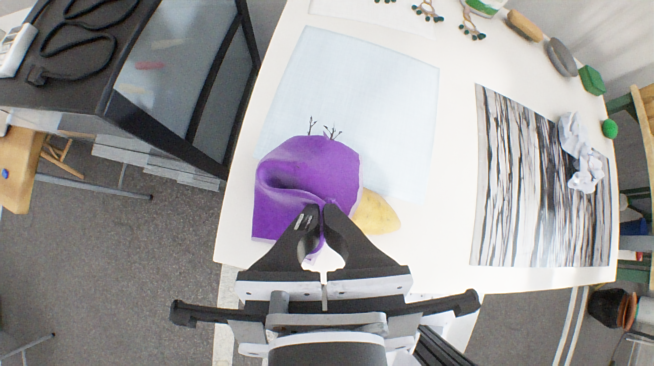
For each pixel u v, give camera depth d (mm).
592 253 277
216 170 526
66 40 166
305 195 170
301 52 270
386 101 270
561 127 286
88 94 160
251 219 237
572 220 279
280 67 266
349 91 268
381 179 255
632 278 280
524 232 264
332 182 192
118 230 926
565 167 293
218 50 414
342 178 202
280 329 91
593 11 263
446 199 260
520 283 254
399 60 282
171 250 947
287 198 182
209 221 987
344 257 150
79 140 361
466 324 557
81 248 877
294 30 277
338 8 289
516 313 1048
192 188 1001
